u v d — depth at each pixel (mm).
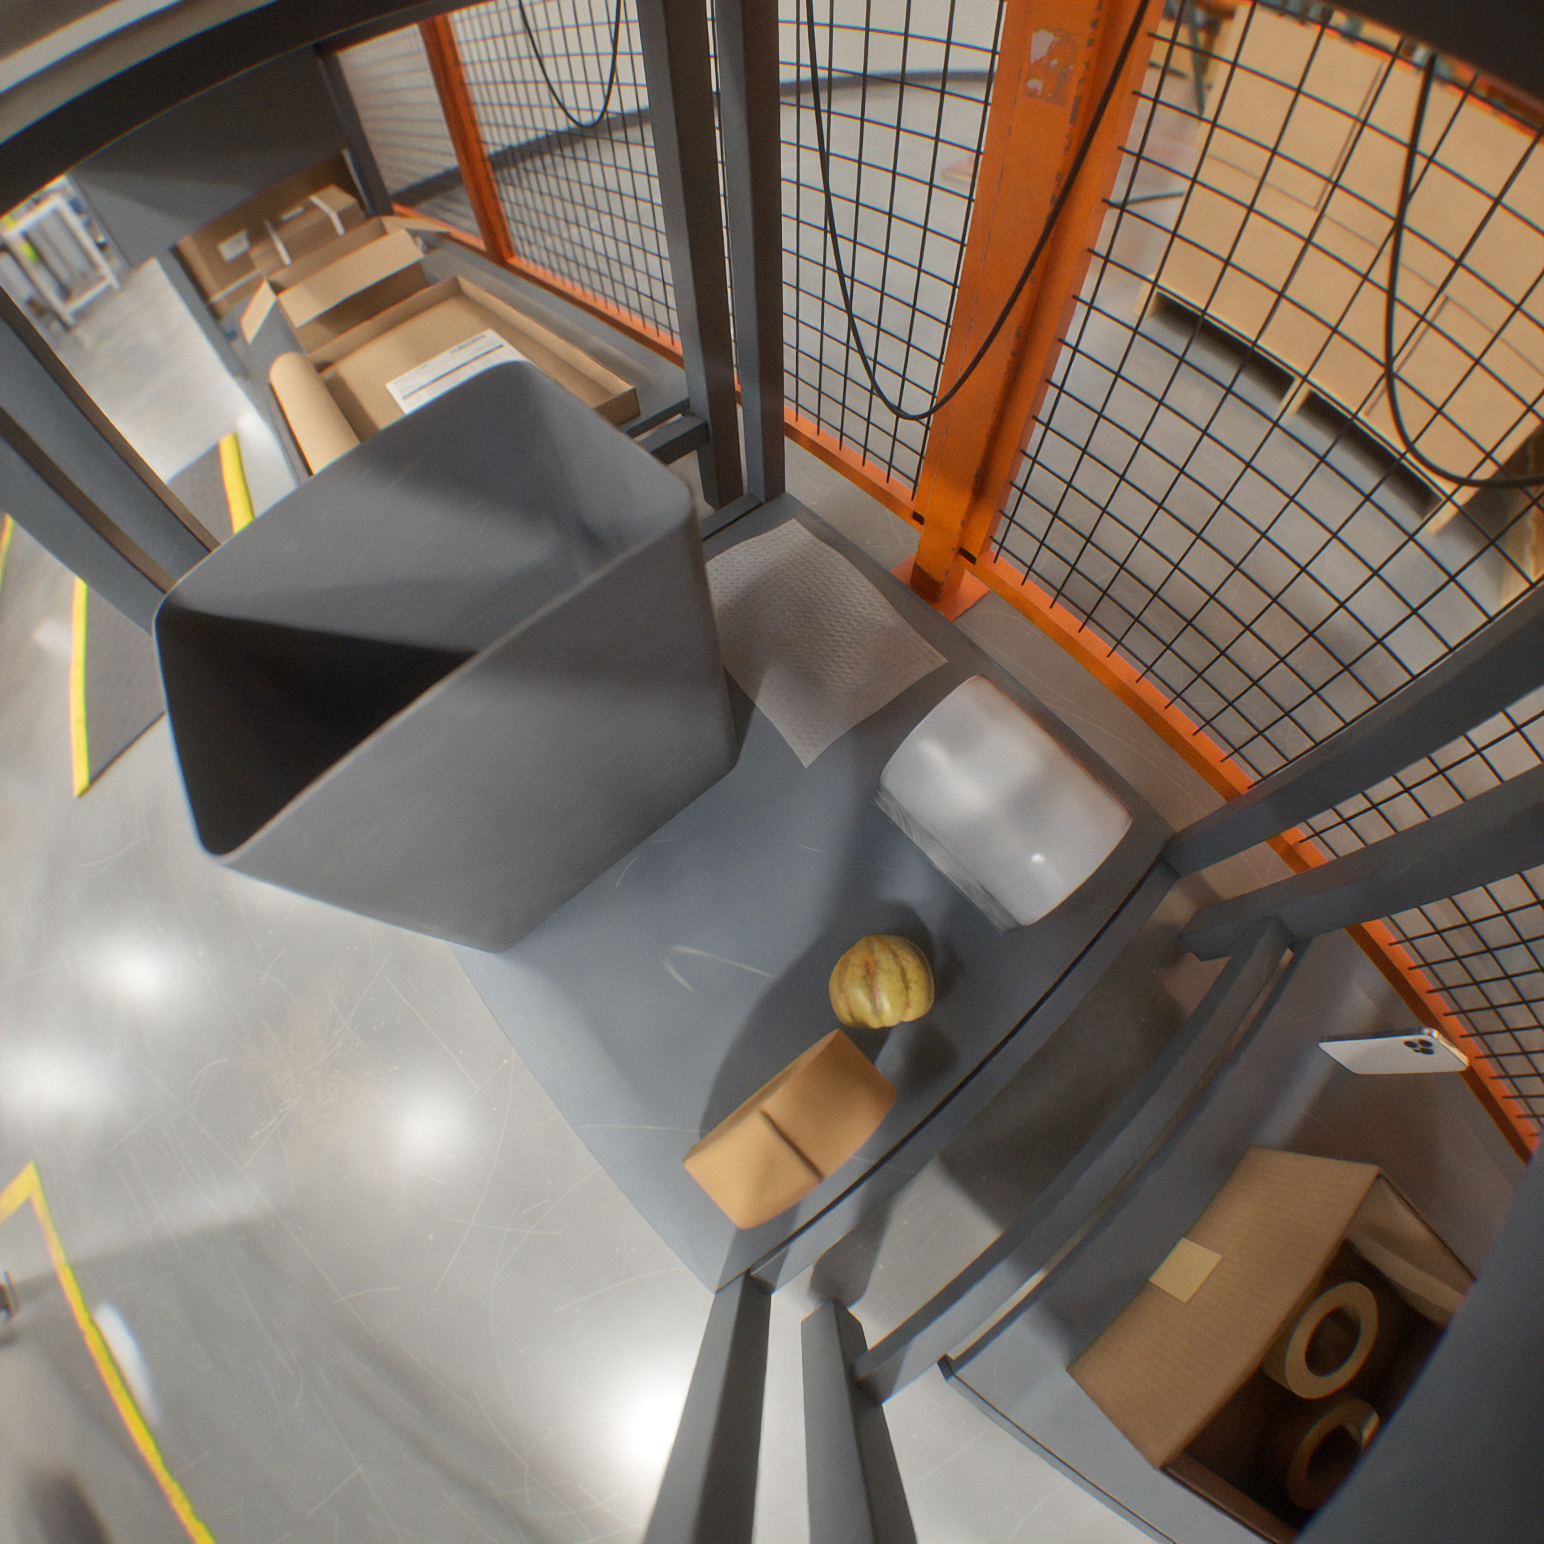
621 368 863
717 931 620
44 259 2115
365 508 440
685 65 403
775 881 641
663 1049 571
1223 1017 490
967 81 3031
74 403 276
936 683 734
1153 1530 258
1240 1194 378
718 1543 151
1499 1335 95
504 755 383
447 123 964
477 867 453
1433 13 82
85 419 291
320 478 392
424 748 324
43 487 239
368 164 1187
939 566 873
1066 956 599
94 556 298
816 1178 379
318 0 196
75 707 915
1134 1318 349
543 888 564
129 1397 393
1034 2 262
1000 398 597
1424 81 124
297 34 208
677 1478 201
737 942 615
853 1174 519
